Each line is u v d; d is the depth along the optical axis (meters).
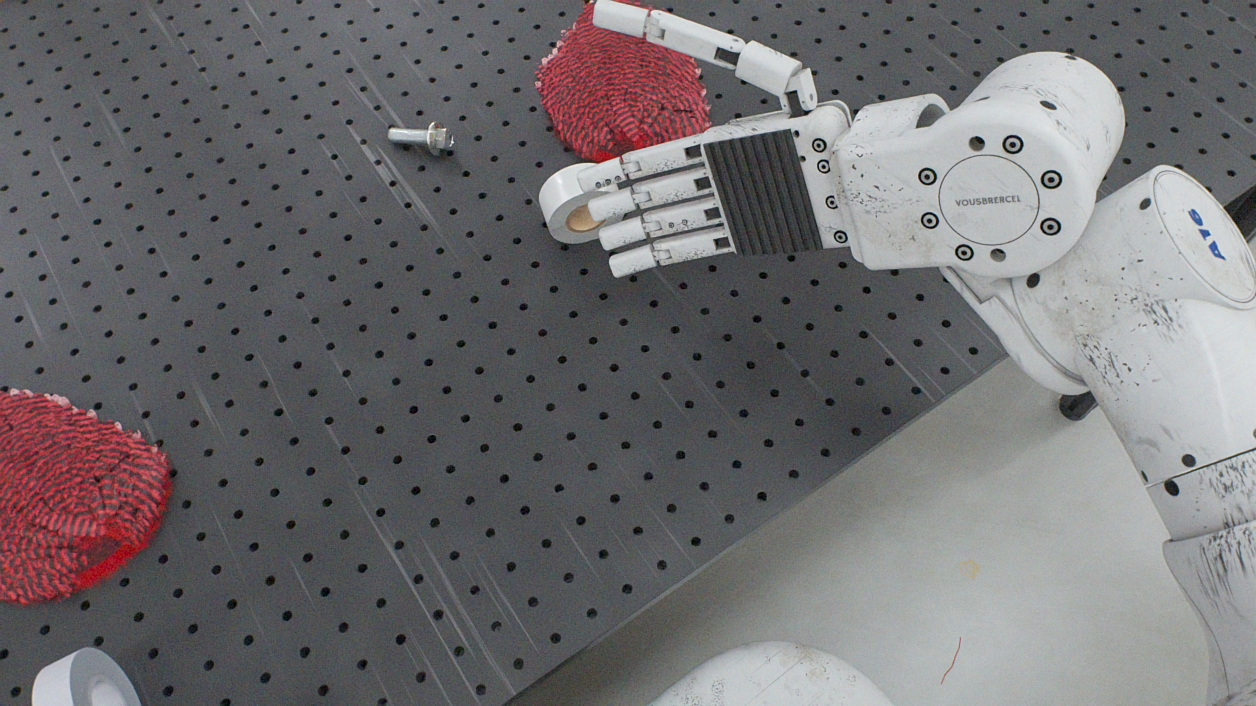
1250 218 0.923
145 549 0.576
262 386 0.632
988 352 0.610
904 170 0.427
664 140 0.691
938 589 1.251
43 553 0.558
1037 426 1.356
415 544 0.568
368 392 0.620
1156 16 0.746
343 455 0.599
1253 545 0.378
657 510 0.570
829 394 0.602
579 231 0.657
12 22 0.814
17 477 0.578
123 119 0.751
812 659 0.856
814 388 0.604
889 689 1.194
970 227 0.424
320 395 0.621
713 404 0.603
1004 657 1.205
